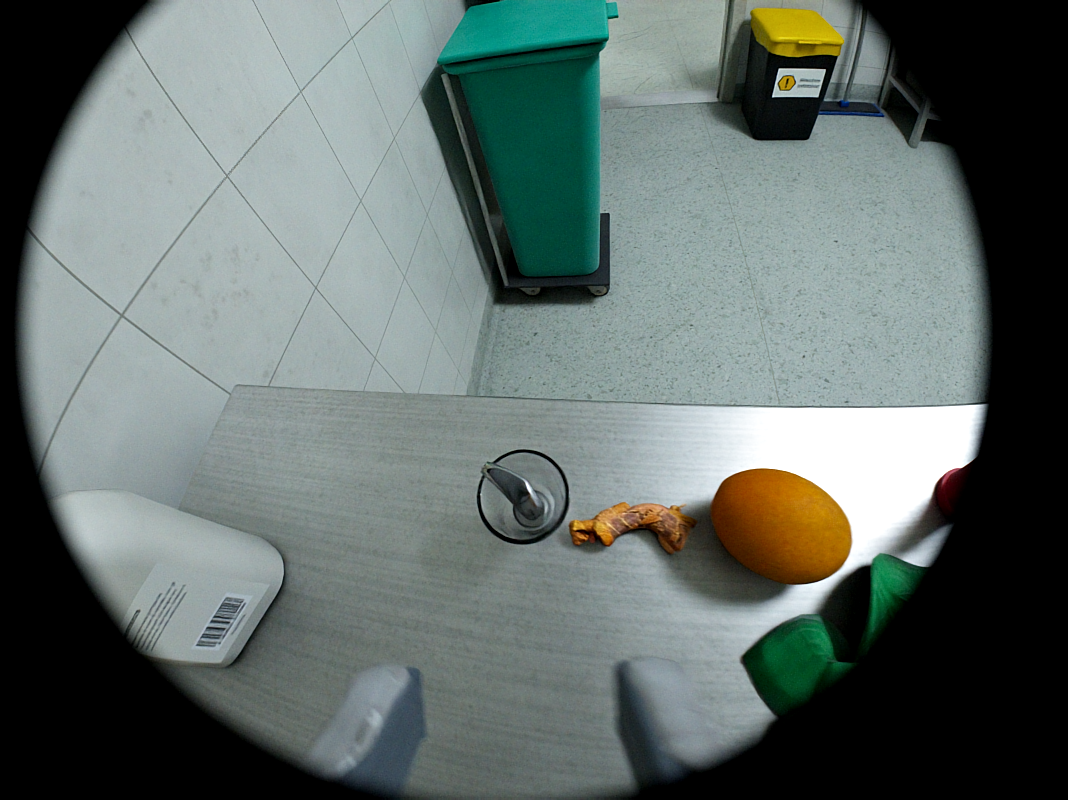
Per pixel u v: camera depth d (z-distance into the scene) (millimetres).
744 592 226
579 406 316
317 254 614
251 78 474
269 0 485
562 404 320
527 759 198
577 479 286
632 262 1567
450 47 890
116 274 335
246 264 485
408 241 898
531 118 972
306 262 590
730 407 292
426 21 961
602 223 1551
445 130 1097
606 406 312
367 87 729
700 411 295
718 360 1273
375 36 745
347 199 684
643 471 280
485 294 1463
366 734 55
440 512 291
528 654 231
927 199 1460
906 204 1467
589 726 203
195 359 418
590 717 206
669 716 56
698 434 286
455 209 1174
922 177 1532
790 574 194
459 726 214
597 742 198
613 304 1473
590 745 197
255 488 329
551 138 1009
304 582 278
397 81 836
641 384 1280
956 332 1135
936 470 233
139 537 182
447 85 914
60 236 282
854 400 1109
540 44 812
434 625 249
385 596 265
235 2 433
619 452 290
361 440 336
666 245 1583
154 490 366
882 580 189
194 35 387
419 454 319
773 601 220
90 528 163
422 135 960
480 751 204
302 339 584
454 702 222
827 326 1257
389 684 68
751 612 219
